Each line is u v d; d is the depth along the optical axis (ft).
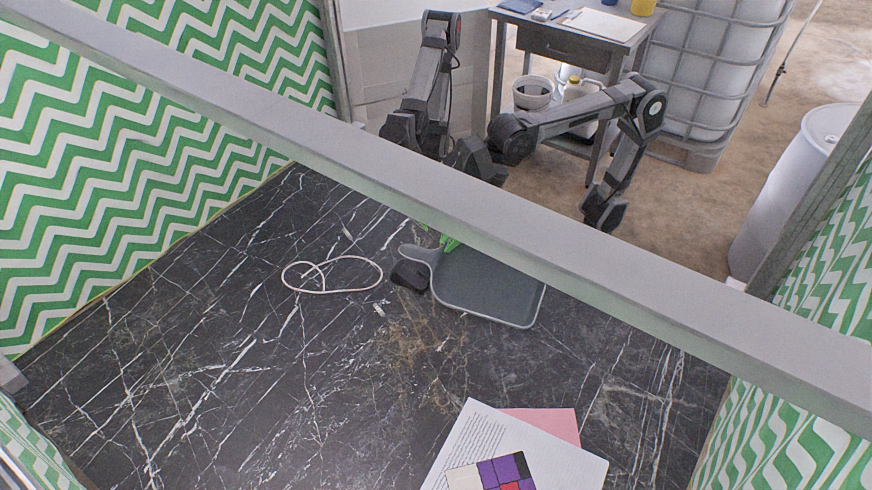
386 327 3.859
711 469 2.826
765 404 2.371
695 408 3.395
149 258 4.291
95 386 3.576
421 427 3.341
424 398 3.474
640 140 3.315
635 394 3.467
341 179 1.054
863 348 0.731
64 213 3.608
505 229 0.899
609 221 3.843
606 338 3.762
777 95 11.169
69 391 3.554
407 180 0.991
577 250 0.864
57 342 3.820
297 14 4.477
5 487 0.676
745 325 0.760
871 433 0.682
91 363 3.697
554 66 12.154
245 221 4.641
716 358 0.759
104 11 3.286
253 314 3.959
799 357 0.723
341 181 1.058
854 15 13.655
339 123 1.122
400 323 3.880
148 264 4.305
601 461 3.175
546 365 3.624
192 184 4.350
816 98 11.066
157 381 3.593
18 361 3.719
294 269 4.253
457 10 8.372
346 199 4.813
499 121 3.039
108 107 3.566
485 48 8.912
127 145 3.784
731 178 9.379
